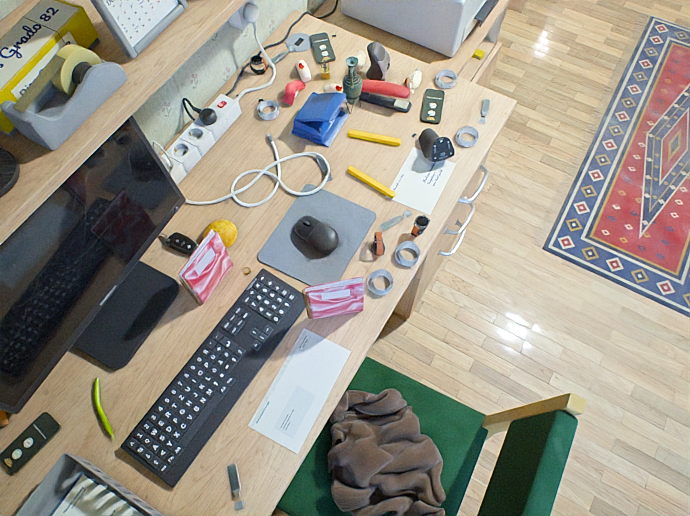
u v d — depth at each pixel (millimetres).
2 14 796
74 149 668
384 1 1456
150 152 920
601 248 1949
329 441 1234
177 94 1229
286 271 1111
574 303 1858
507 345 1792
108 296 971
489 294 1878
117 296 1080
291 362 1025
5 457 947
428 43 1492
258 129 1292
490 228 2000
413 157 1244
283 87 1353
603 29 2478
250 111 1318
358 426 1199
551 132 2205
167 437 949
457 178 1216
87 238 866
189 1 792
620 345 1786
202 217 1179
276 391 1000
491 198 2062
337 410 1191
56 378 1019
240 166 1242
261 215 1179
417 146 1260
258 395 998
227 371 1003
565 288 1884
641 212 2016
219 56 1299
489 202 2053
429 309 1856
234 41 1324
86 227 855
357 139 1273
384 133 1280
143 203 955
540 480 823
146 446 945
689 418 1675
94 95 681
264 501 915
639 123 2213
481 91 1336
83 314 929
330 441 1233
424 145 1233
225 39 1289
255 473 936
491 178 2104
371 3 1487
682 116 2227
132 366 1027
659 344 1786
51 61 688
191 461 937
